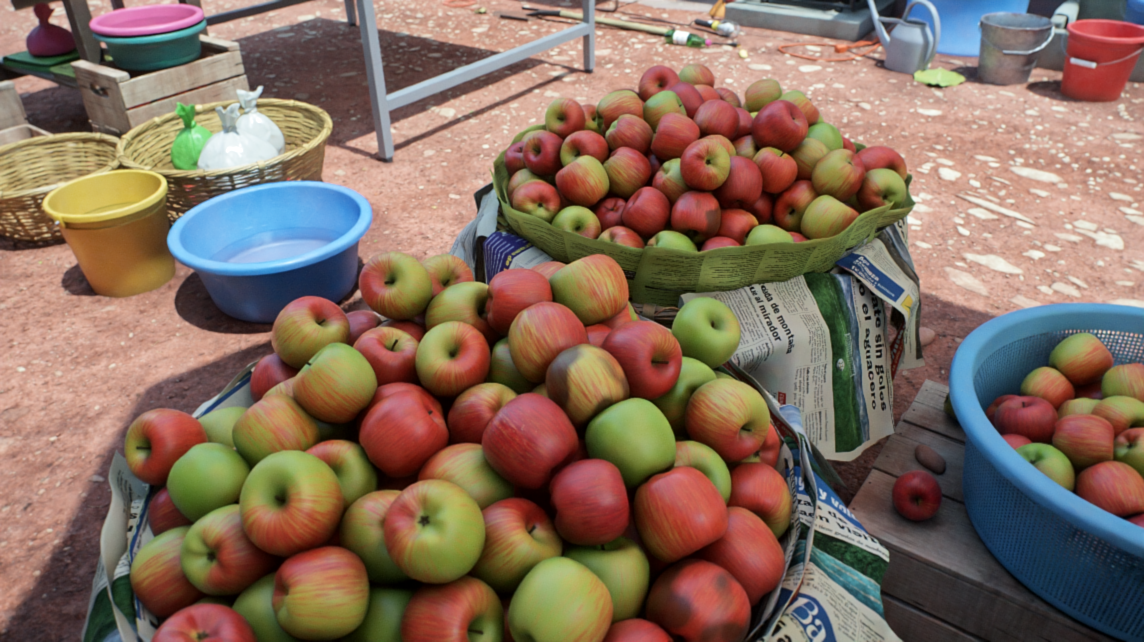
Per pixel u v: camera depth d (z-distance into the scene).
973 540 1.228
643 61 4.012
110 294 2.267
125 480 0.849
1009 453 1.059
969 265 2.335
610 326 0.930
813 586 0.734
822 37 4.278
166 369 2.003
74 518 1.603
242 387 0.980
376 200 2.765
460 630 0.623
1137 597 1.016
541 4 5.021
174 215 2.491
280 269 1.993
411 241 2.517
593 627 0.615
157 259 2.276
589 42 3.781
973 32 3.904
